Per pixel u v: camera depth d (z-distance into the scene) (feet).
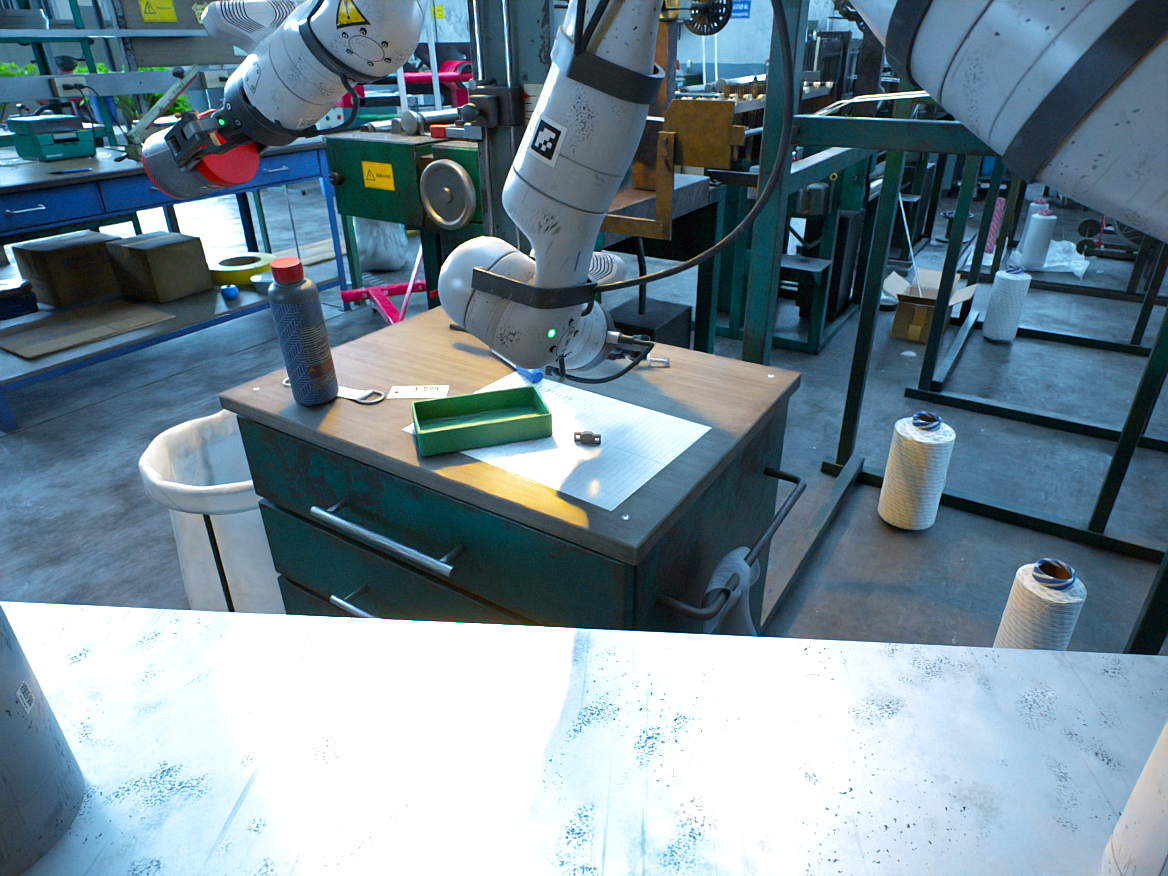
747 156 5.145
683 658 1.749
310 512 2.902
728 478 2.897
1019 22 0.963
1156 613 3.606
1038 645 4.545
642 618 2.473
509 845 1.348
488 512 2.536
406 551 2.652
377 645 1.798
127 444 8.268
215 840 1.362
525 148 1.539
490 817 1.397
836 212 9.455
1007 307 10.368
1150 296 9.916
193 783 1.468
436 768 1.492
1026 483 7.354
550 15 3.197
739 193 11.112
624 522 2.298
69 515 7.032
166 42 11.298
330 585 3.352
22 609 1.926
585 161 1.490
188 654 1.778
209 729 1.583
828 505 6.585
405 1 1.775
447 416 2.915
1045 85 0.962
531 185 1.543
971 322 10.727
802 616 5.702
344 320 11.870
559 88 1.450
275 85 2.084
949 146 3.315
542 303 1.618
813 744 1.533
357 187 6.004
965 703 1.623
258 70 2.088
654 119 5.465
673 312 7.149
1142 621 3.658
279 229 17.698
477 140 3.596
